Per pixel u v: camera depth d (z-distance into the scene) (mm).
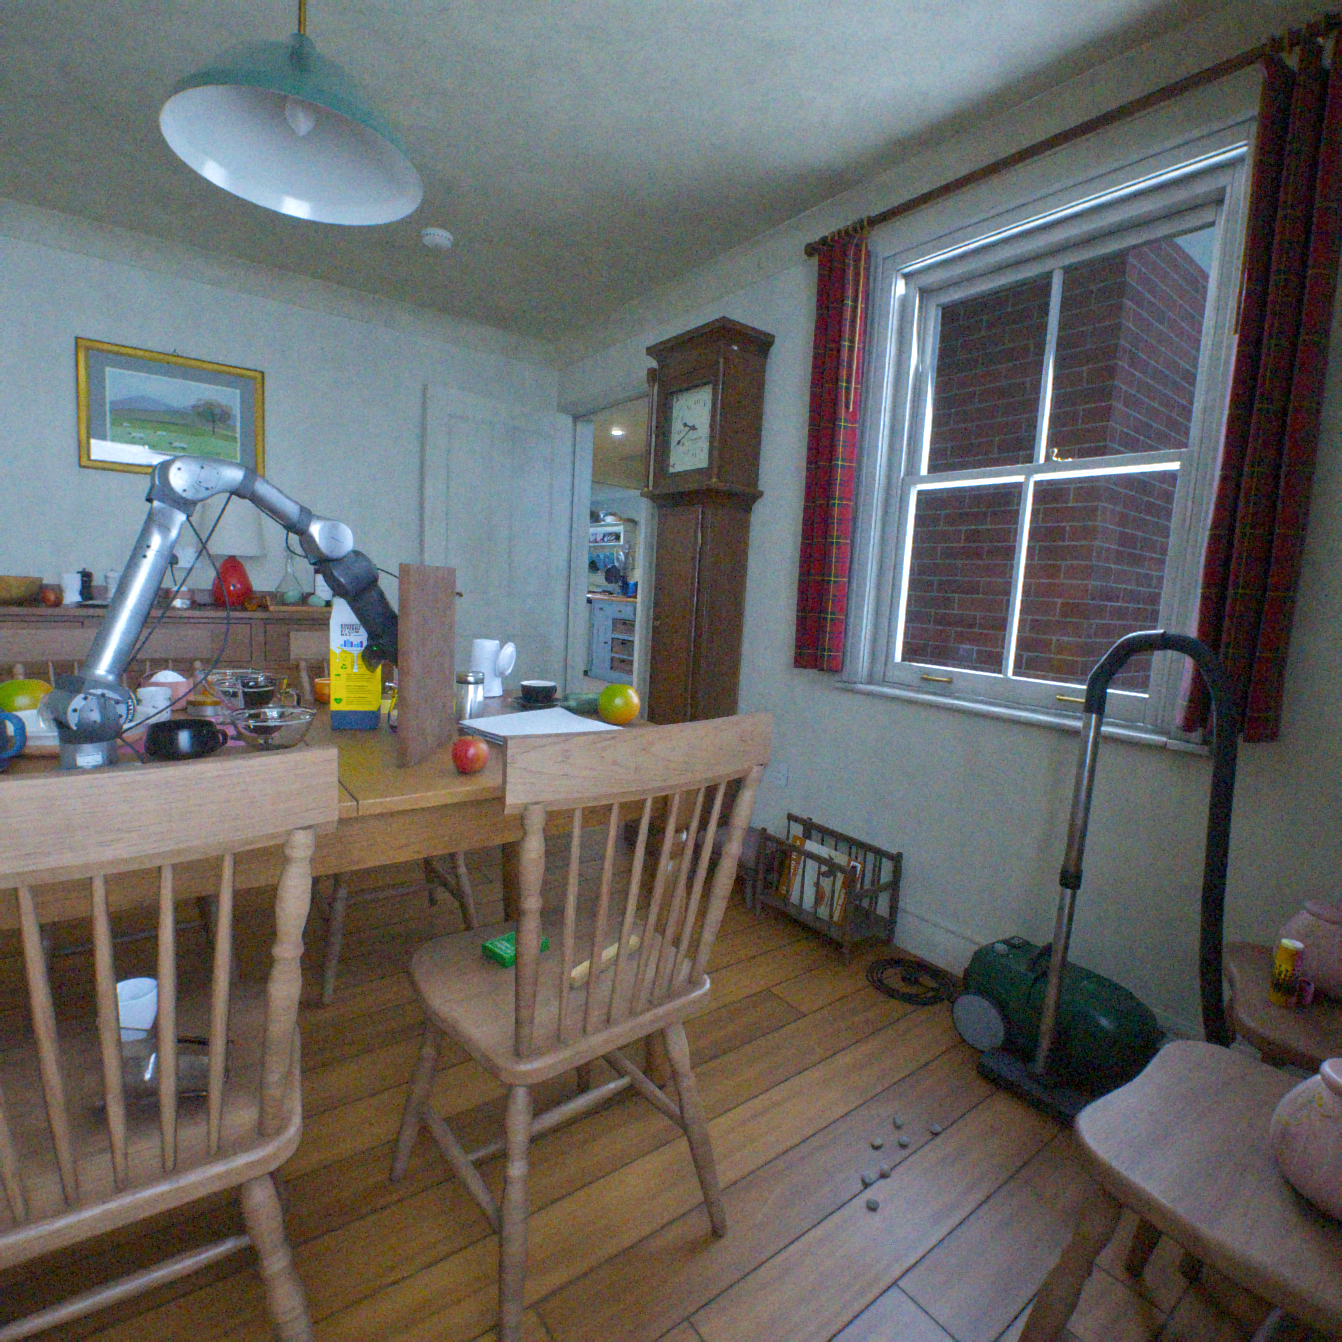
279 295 3051
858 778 2339
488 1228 1157
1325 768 1392
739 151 2003
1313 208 1355
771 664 2647
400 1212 1176
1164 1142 828
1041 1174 1329
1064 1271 863
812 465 2273
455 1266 1086
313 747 702
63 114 1943
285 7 1542
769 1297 1066
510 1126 962
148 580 977
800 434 2493
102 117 1955
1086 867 1770
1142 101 1514
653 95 1787
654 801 1385
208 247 2772
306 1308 813
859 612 2299
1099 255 1788
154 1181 696
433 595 1251
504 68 1715
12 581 2375
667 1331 1008
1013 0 1422
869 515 2254
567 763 826
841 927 2137
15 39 1650
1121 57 1545
